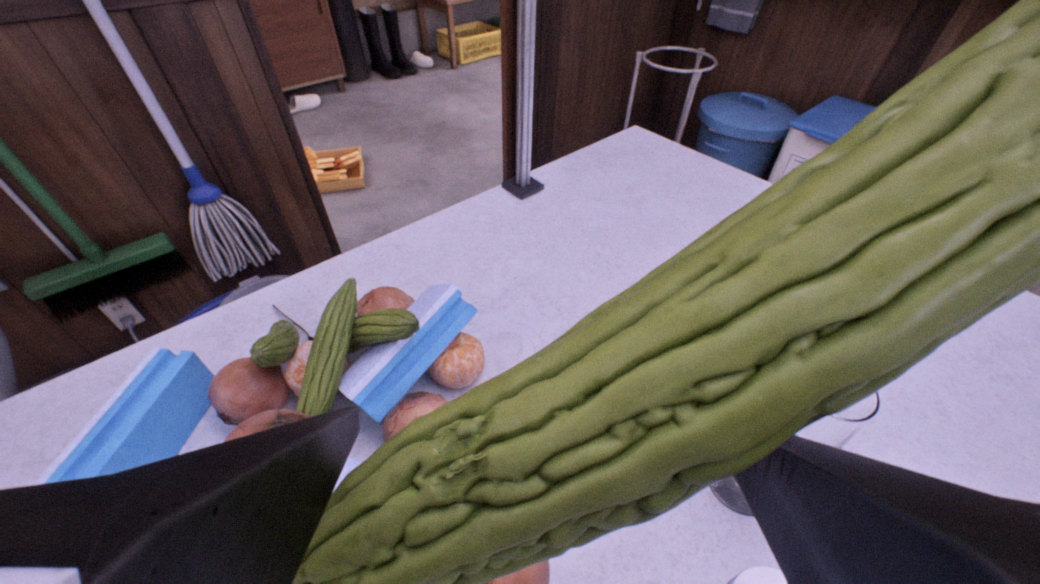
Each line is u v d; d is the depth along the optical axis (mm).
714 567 398
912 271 55
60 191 991
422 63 3311
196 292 1308
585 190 840
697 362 62
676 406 65
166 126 1000
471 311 505
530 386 75
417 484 76
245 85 1111
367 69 3151
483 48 3438
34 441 474
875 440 486
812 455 71
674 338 65
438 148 2436
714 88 2124
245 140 1172
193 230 1159
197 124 1084
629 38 1976
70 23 869
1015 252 54
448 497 72
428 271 672
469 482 72
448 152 2405
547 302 629
